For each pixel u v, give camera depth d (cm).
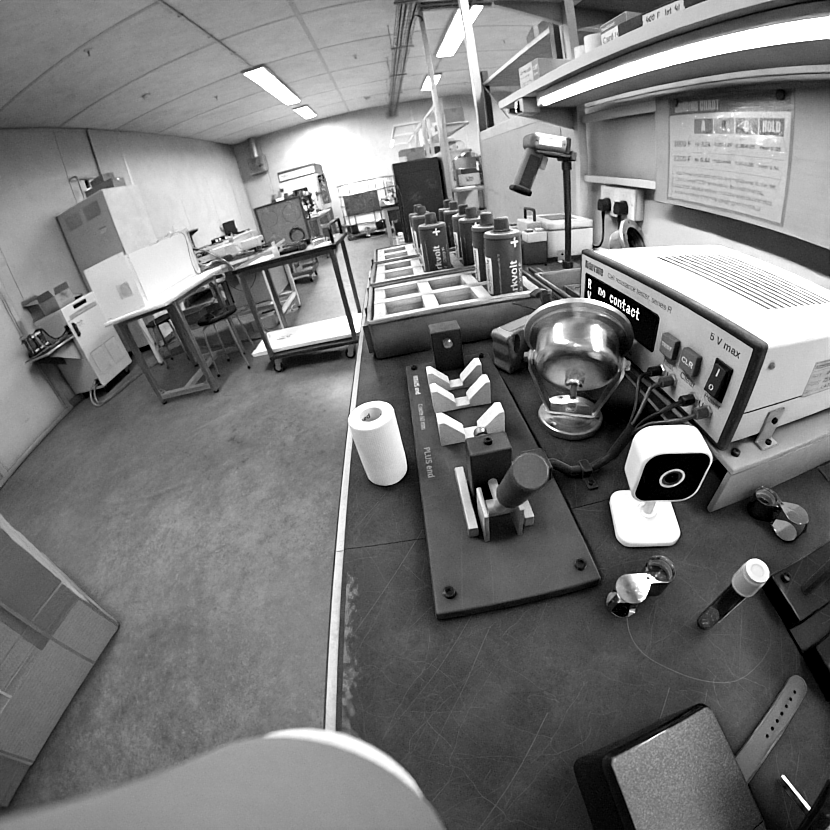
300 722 73.7
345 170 795.4
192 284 212.9
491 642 21.5
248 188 792.3
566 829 11.0
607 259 35.0
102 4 106.8
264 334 226.1
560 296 58.0
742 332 19.1
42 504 163.5
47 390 252.7
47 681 66.2
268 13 207.4
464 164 403.0
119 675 82.6
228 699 79.0
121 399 268.5
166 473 171.3
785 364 18.8
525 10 66.2
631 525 25.5
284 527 131.9
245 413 207.5
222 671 86.3
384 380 52.2
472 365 44.0
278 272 323.0
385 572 27.4
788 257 40.4
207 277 231.0
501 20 294.8
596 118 76.8
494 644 21.3
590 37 46.4
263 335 226.3
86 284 307.4
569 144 60.6
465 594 23.7
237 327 357.1
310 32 269.0
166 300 185.8
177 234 233.2
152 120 362.2
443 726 17.4
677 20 22.1
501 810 12.7
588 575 22.8
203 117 442.1
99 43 145.6
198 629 98.3
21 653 61.3
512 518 28.1
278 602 105.5
